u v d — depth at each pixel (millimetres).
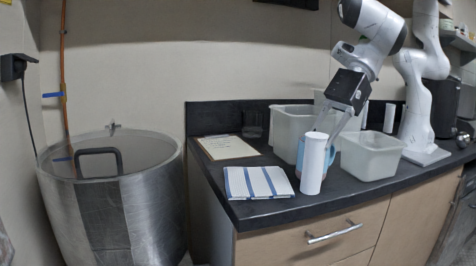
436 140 1046
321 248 641
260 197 580
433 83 1017
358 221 661
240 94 1070
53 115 854
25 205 613
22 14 576
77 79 853
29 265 541
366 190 609
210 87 1024
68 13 769
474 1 1535
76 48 820
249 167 710
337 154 859
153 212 588
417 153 831
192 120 1016
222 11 953
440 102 1010
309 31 1086
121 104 934
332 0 1078
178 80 978
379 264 799
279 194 575
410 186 716
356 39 1175
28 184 661
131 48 889
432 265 1025
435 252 995
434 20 680
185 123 1033
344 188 623
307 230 598
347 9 520
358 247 704
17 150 605
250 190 596
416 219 805
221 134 1016
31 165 703
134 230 559
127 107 944
